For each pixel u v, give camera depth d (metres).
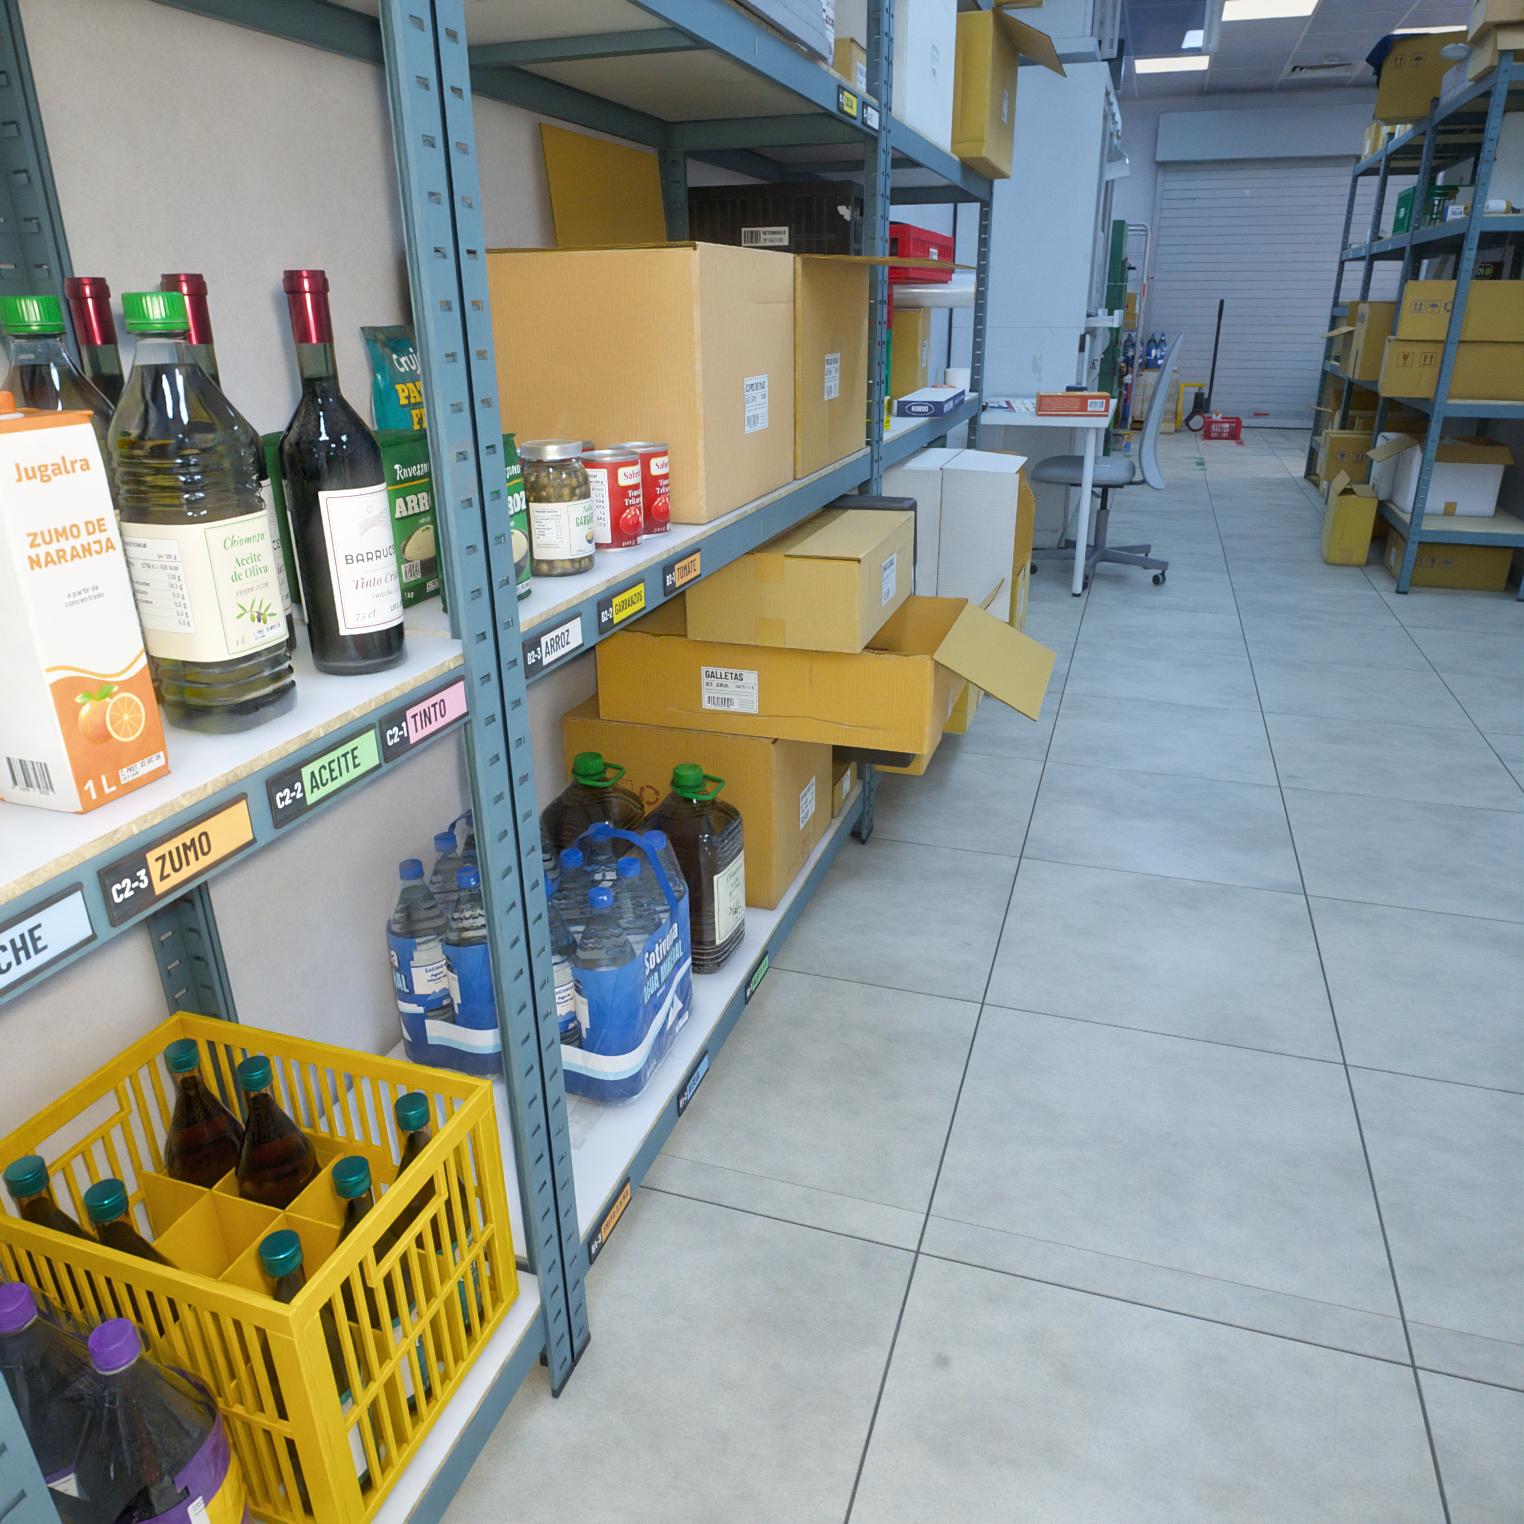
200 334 0.842
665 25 1.424
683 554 1.386
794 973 2.108
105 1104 1.192
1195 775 2.967
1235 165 10.301
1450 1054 1.858
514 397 1.492
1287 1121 1.712
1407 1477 1.184
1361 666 3.838
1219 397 11.049
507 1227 1.188
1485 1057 1.849
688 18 1.228
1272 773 2.975
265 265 1.278
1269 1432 1.237
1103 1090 1.786
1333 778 2.941
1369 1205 1.549
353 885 1.558
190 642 0.739
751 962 1.870
